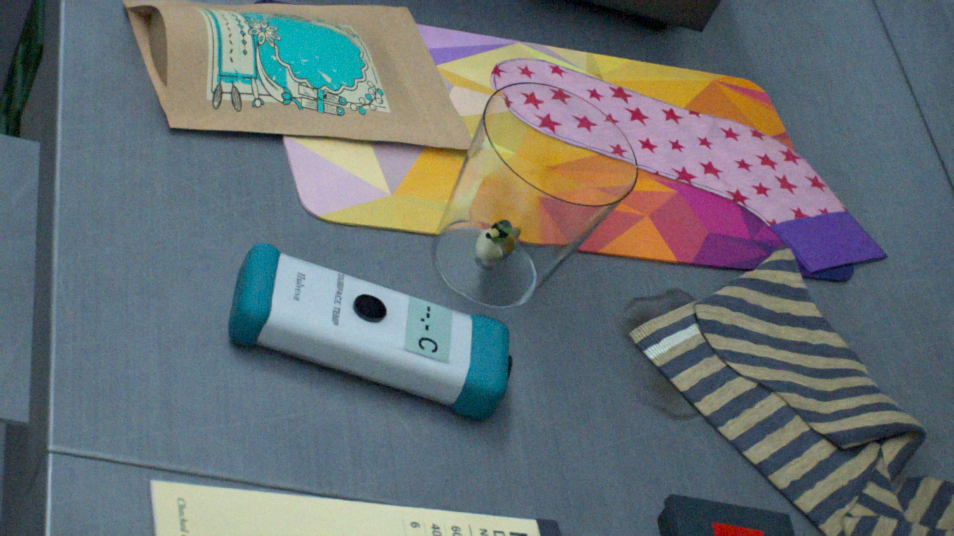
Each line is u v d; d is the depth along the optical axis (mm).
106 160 1088
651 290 1198
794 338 1209
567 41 1350
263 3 1240
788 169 1338
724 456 1119
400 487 1006
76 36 1151
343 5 1261
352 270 1105
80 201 1058
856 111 1435
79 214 1051
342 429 1018
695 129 1328
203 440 977
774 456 1131
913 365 1249
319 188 1138
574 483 1057
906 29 1509
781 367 1183
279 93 1161
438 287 1123
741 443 1128
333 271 1054
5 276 1163
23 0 1777
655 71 1362
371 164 1172
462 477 1028
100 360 986
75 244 1035
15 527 1096
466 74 1272
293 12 1235
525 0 1364
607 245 1207
